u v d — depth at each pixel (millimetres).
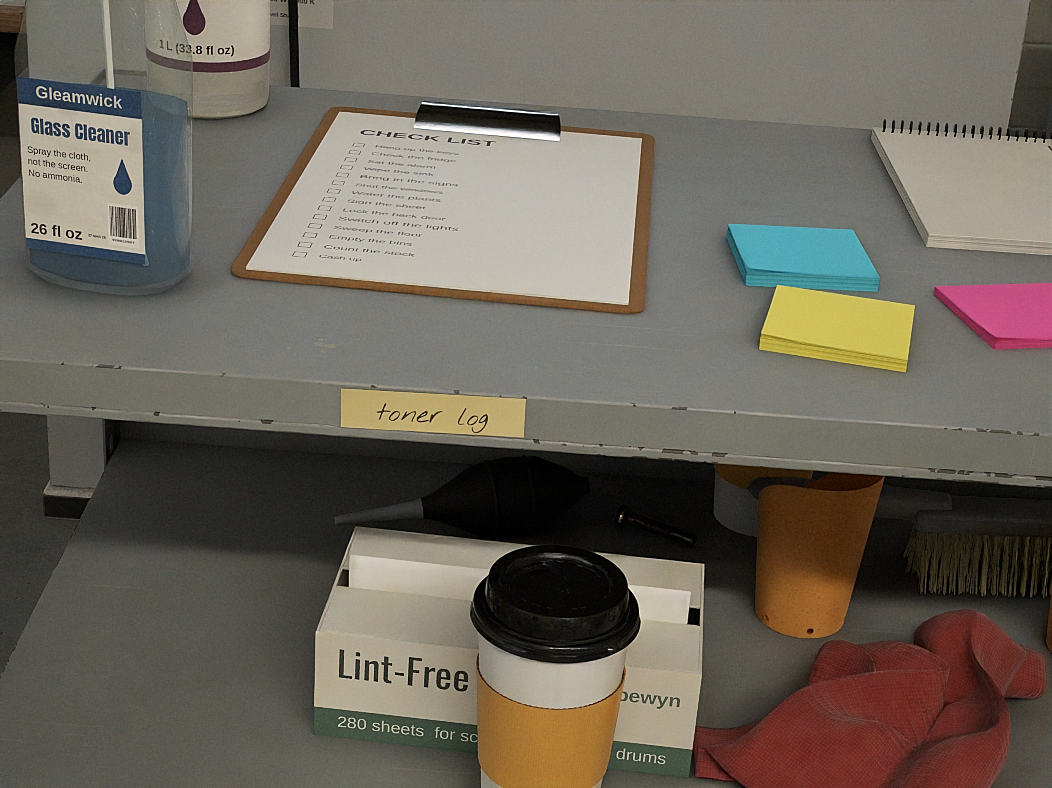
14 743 1101
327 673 1108
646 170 1205
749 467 1358
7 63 3773
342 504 1390
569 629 972
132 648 1199
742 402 901
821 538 1220
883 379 937
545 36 1601
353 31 1605
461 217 1098
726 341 968
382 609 1123
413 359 921
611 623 984
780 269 1041
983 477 903
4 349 900
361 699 1114
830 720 1101
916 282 1063
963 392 930
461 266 1027
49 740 1106
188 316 951
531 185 1158
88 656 1188
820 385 926
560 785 1019
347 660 1103
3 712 1128
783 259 1057
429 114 1251
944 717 1131
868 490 1211
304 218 1078
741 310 1008
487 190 1144
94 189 941
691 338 968
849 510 1211
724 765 1109
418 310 978
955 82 1608
